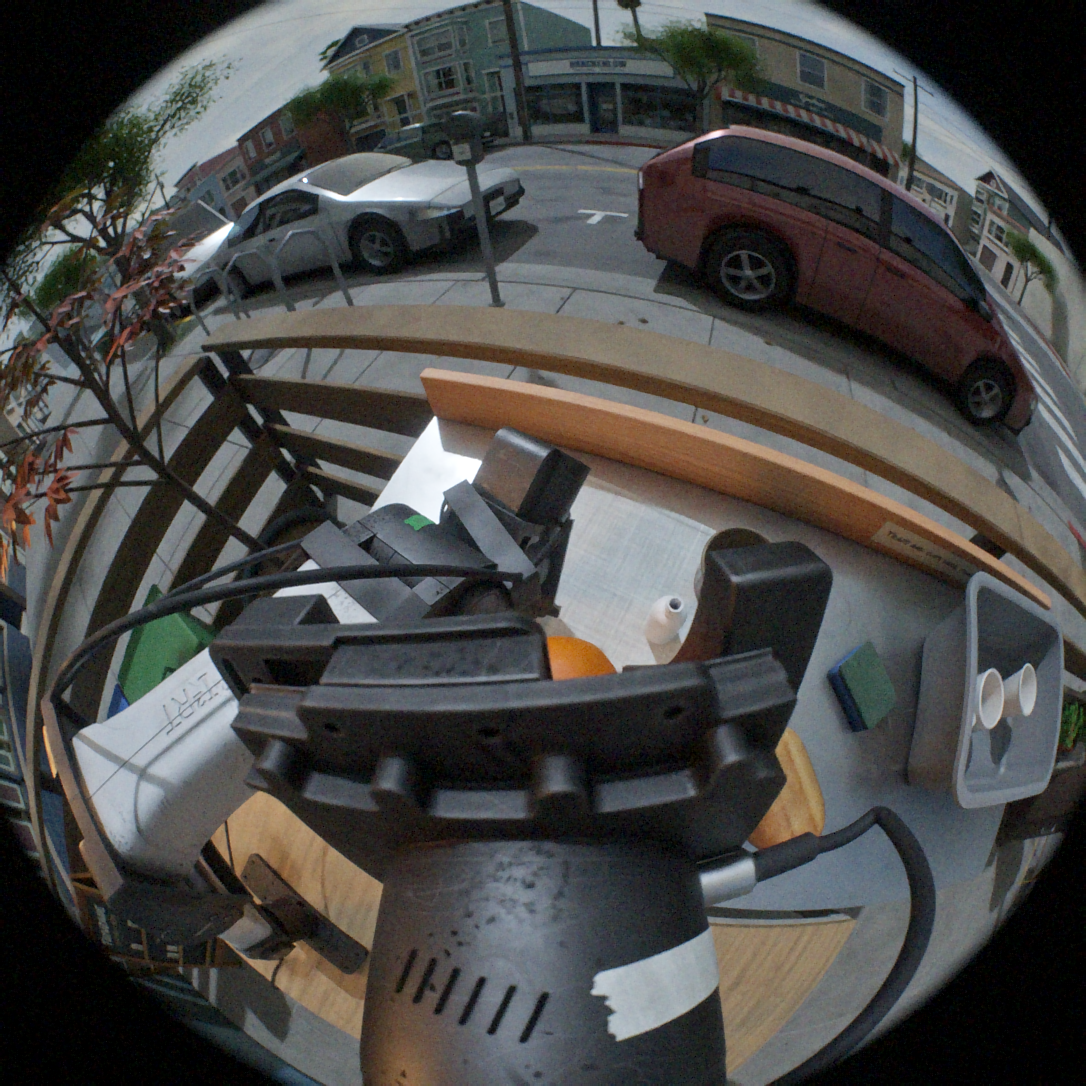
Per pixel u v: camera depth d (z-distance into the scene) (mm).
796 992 147
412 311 653
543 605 354
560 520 257
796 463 419
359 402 863
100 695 622
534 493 232
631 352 528
